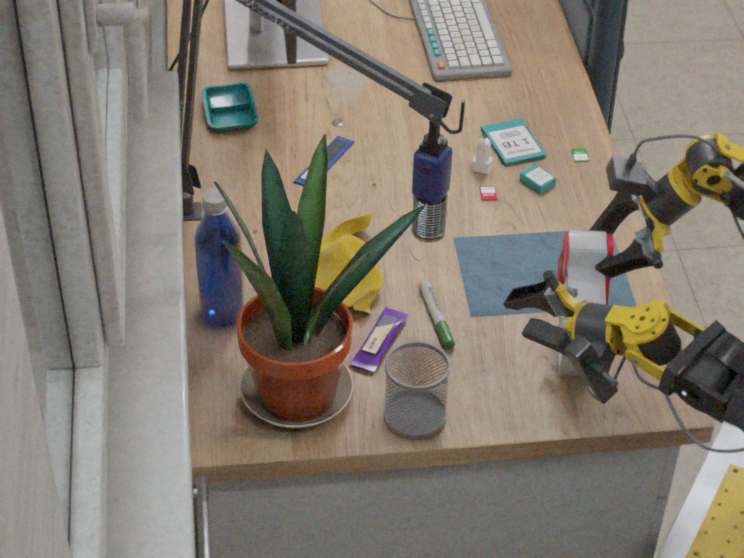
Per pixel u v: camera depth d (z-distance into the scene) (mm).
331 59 2613
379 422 2010
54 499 916
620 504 2130
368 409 2027
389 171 2391
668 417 2018
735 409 1672
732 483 2266
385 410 2021
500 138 2442
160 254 1814
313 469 1978
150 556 1491
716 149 1873
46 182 1436
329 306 1949
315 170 1841
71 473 1497
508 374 2075
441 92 1935
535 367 2085
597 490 2103
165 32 3499
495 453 1994
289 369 1903
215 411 2022
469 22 2664
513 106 2518
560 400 2040
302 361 1936
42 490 864
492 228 2294
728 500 2242
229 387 2054
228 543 2097
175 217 1863
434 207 2032
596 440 1998
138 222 1856
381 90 2548
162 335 1715
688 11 4085
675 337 1747
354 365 2086
